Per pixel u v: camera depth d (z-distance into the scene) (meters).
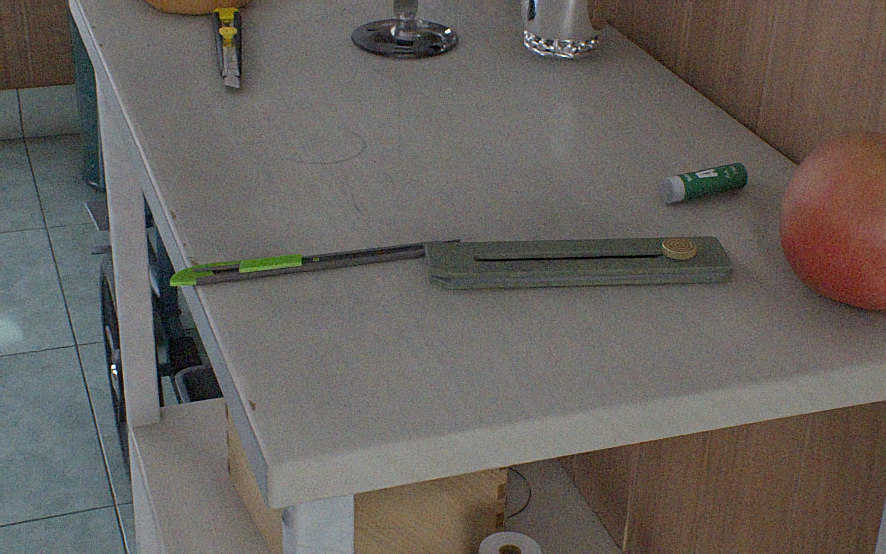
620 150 0.856
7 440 1.959
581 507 1.181
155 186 0.796
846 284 0.673
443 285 0.704
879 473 0.824
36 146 2.794
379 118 0.888
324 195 0.791
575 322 0.679
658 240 0.735
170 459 1.223
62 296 2.298
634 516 1.148
